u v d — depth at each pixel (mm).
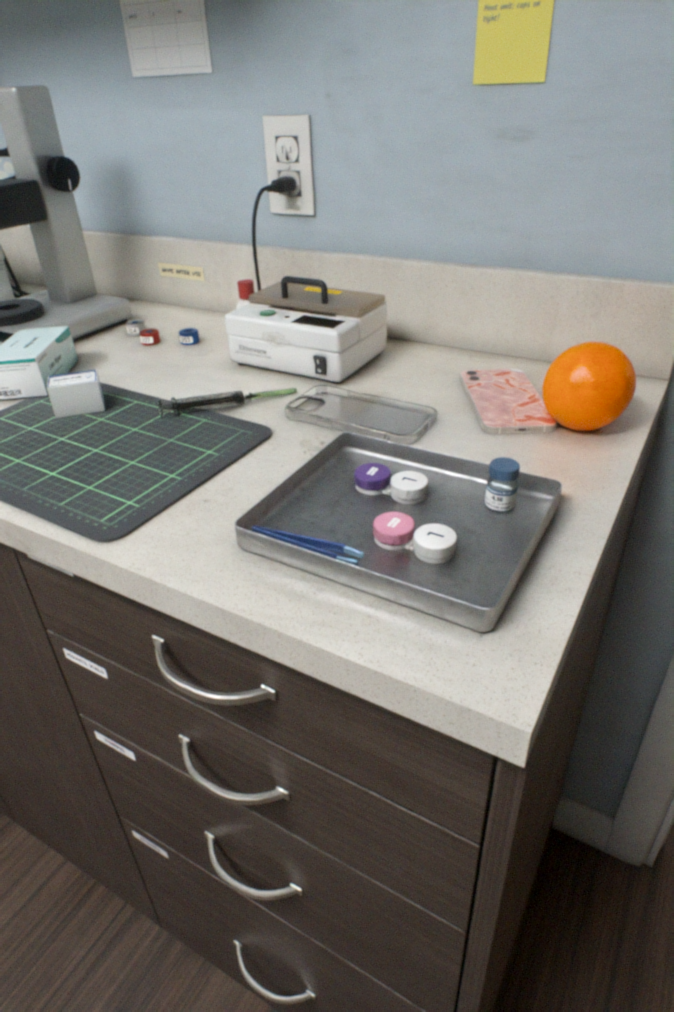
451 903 514
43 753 867
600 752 1078
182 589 451
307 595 441
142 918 1114
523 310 760
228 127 859
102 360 838
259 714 520
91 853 998
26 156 843
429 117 728
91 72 924
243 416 681
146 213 1000
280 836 615
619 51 615
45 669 709
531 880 954
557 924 1082
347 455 594
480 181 734
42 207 863
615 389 576
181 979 1036
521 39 648
